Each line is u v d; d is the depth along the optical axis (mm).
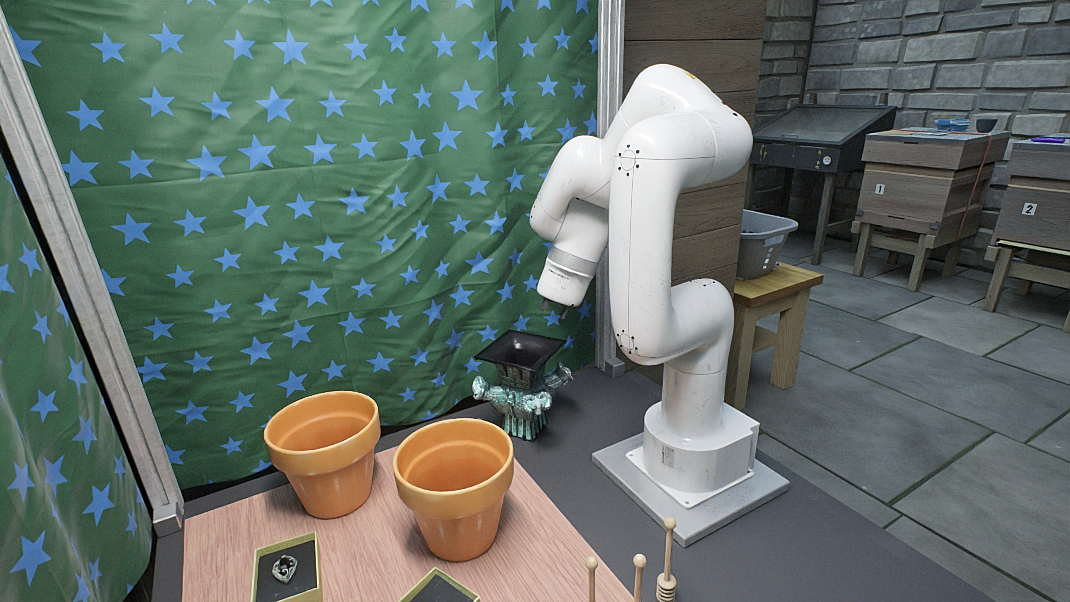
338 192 774
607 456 815
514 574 646
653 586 627
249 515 751
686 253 1492
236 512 758
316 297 816
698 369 683
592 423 920
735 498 728
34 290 561
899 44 3638
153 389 746
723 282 1613
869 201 3329
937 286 3312
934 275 3482
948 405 2177
